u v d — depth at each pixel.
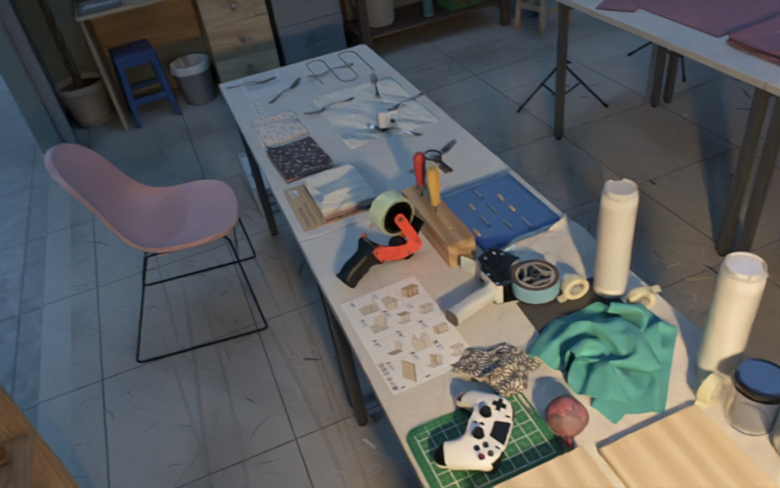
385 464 1.999
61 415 2.331
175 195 2.555
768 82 2.019
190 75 4.161
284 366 2.376
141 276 2.921
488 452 1.072
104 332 2.655
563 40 3.034
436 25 4.905
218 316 2.641
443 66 4.294
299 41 4.317
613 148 3.235
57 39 3.996
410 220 1.519
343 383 2.106
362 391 2.236
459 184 1.801
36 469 1.426
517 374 1.222
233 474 2.043
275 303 2.657
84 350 2.586
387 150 2.003
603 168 3.109
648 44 3.920
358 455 2.037
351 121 2.186
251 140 2.176
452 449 1.090
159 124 4.171
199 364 2.441
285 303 2.649
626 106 3.551
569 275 1.453
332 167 1.962
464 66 4.249
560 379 1.232
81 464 2.151
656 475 1.039
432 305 1.436
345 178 1.844
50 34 4.143
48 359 2.572
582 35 4.392
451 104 3.848
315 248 1.658
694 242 2.610
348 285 1.503
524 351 1.298
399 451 2.029
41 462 1.420
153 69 4.290
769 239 2.565
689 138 3.215
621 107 3.549
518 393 1.210
